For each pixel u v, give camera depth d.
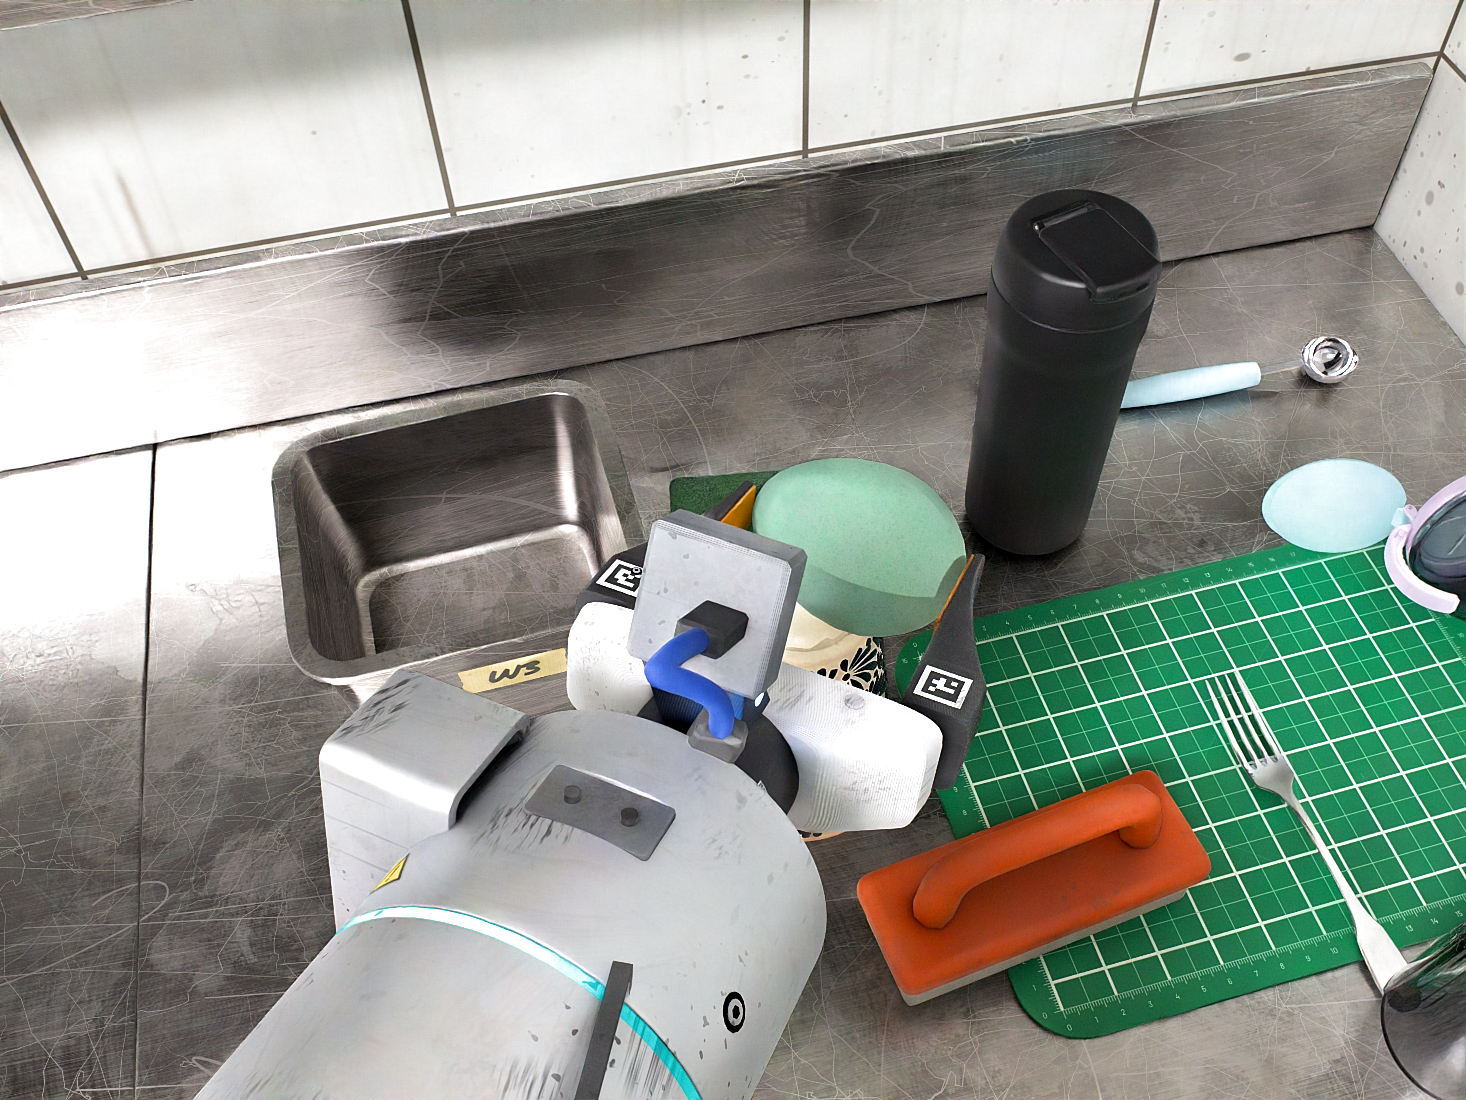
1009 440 0.701
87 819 0.684
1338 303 0.887
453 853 0.302
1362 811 0.667
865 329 0.882
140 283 0.747
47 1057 0.613
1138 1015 0.610
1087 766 0.686
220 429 0.838
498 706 0.334
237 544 0.788
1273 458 0.809
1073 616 0.741
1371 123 0.857
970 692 0.408
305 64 0.690
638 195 0.780
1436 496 0.707
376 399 0.848
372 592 0.762
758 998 0.307
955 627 0.434
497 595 0.758
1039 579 0.760
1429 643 0.725
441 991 0.266
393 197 0.761
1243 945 0.628
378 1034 0.258
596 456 0.702
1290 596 0.745
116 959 0.640
